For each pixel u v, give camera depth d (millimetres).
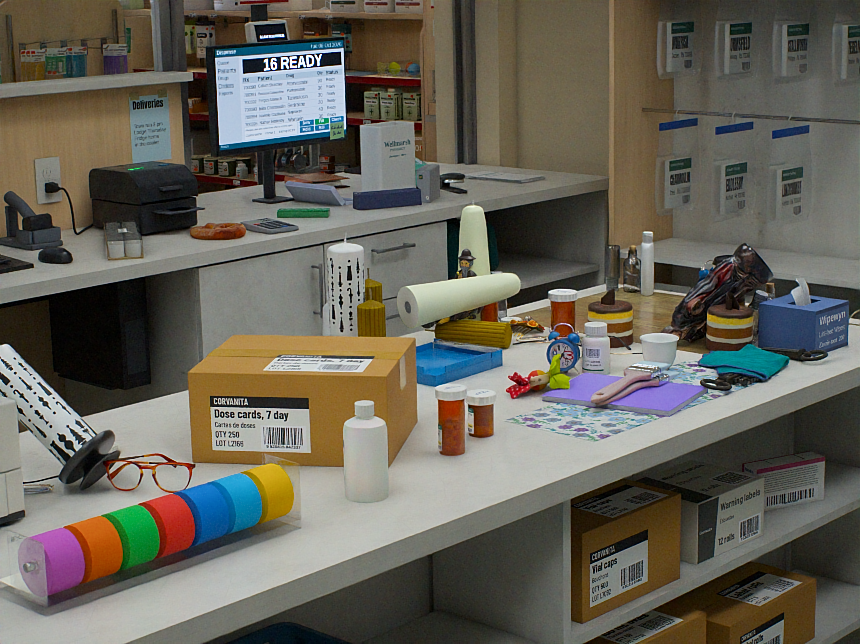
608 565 2675
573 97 5728
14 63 6764
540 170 5745
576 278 5702
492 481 2410
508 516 2336
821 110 5071
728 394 2846
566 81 5737
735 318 3108
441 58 5976
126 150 4831
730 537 2949
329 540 2183
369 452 2312
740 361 2983
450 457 2528
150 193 4565
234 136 4943
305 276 4600
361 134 5175
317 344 2656
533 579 2567
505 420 2716
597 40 5617
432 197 5096
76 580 1978
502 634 2615
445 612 2707
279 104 5054
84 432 2391
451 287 3197
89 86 4638
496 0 5757
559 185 5375
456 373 2975
